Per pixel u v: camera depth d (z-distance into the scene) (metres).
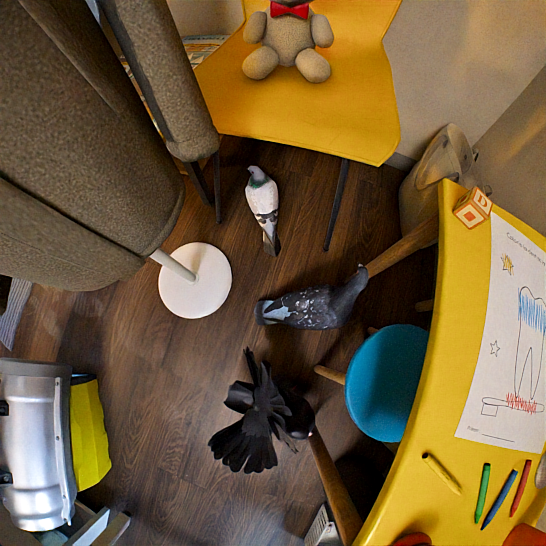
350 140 0.300
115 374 0.635
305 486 0.527
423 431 0.156
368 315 0.673
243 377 0.633
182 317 0.687
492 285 0.191
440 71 0.406
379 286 0.698
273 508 0.505
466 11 0.226
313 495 0.516
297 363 0.641
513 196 0.377
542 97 0.243
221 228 0.768
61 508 0.272
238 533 0.475
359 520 0.186
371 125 0.298
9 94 0.061
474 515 0.116
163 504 0.504
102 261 0.222
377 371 0.370
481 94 0.394
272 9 0.235
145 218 0.236
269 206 0.656
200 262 0.718
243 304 0.694
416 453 0.150
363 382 0.366
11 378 0.332
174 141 0.195
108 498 0.496
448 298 0.190
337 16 0.333
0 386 0.313
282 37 0.292
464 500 0.125
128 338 0.669
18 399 0.324
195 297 0.687
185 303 0.682
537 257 0.198
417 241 0.320
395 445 0.485
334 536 0.458
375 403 0.353
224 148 0.876
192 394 0.619
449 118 0.524
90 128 0.122
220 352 0.655
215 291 0.691
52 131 0.098
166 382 0.630
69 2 0.057
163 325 0.680
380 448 0.551
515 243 0.204
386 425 0.340
